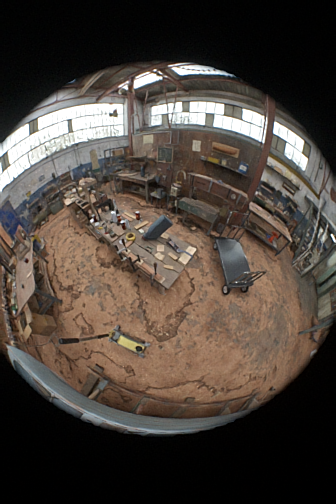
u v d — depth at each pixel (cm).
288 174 136.3
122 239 93.4
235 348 95.3
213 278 179.0
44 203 277.0
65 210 334.3
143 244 121.7
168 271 102.1
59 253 202.7
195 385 61.9
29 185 165.0
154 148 234.8
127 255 109.4
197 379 70.2
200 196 267.8
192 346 110.2
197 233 248.3
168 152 197.9
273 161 164.5
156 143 218.4
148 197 306.6
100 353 94.7
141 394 48.7
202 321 134.2
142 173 269.6
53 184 270.0
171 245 115.5
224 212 194.3
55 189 292.4
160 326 131.8
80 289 157.3
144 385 66.0
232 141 113.8
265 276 172.9
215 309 144.4
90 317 130.0
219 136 122.2
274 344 68.6
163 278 96.4
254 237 251.1
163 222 108.1
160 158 222.3
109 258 200.1
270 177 223.9
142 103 222.0
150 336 121.8
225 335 114.4
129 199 347.3
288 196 189.9
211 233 249.9
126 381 68.2
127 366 87.5
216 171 191.5
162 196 280.6
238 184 176.8
